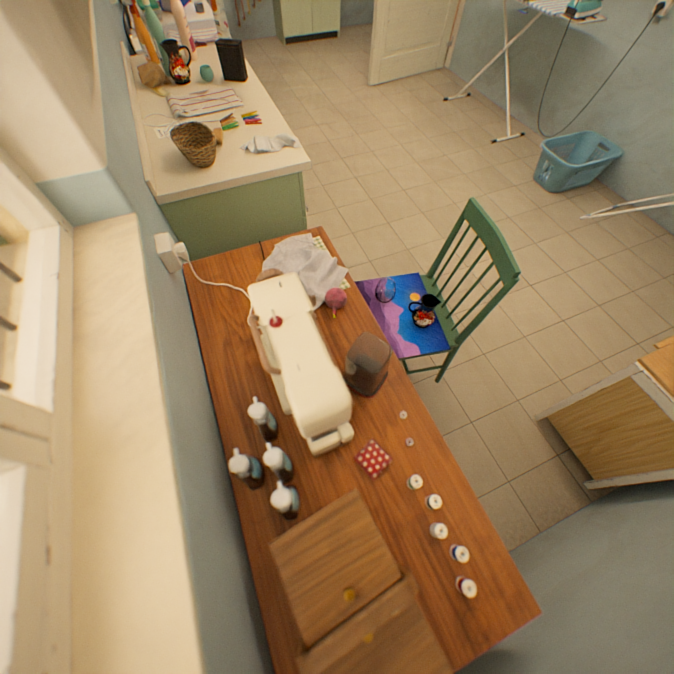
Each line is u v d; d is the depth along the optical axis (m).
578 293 2.066
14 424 0.431
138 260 0.736
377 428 0.857
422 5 3.160
